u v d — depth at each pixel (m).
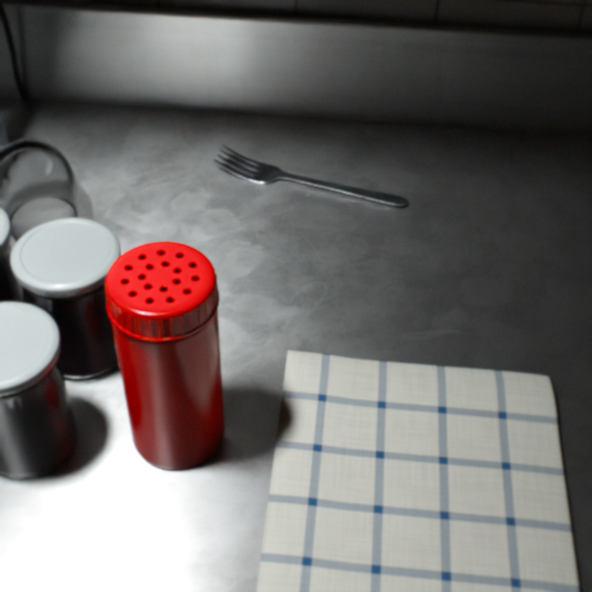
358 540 0.685
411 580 0.663
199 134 1.052
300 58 1.025
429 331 0.842
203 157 1.021
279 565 0.668
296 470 0.725
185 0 1.007
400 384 0.786
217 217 0.950
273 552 0.675
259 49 1.022
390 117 1.068
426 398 0.776
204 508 0.709
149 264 0.642
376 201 0.972
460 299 0.871
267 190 0.982
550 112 1.042
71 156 1.020
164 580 0.667
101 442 0.751
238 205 0.964
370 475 0.725
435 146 1.041
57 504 0.710
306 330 0.841
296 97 1.061
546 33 0.983
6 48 1.053
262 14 1.004
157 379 0.652
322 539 0.684
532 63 1.002
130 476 0.729
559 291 0.881
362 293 0.875
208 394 0.686
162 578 0.668
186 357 0.642
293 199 0.972
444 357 0.820
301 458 0.733
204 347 0.649
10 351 0.660
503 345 0.831
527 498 0.712
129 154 1.023
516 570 0.670
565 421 0.772
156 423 0.690
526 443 0.749
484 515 0.701
